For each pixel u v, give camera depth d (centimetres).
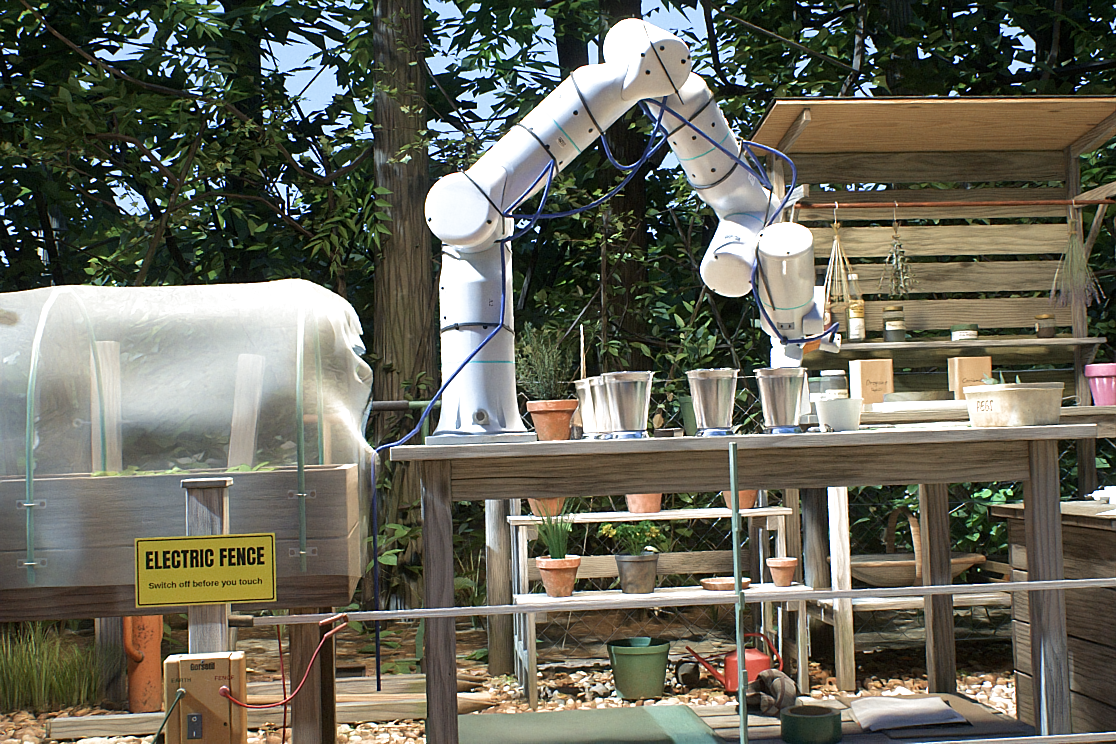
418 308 566.1
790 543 442.6
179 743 192.0
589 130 218.9
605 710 260.7
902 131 439.6
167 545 197.4
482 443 219.7
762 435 217.8
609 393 220.5
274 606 212.0
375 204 571.1
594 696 390.5
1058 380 459.3
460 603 574.4
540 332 527.9
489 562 441.0
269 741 354.5
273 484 212.9
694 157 232.8
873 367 426.7
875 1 705.9
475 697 387.0
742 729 207.7
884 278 429.1
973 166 459.5
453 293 224.6
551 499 405.2
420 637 428.5
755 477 222.5
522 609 204.2
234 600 198.1
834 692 394.9
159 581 197.1
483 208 217.1
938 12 716.0
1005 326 458.1
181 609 210.5
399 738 349.4
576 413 254.0
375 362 568.5
